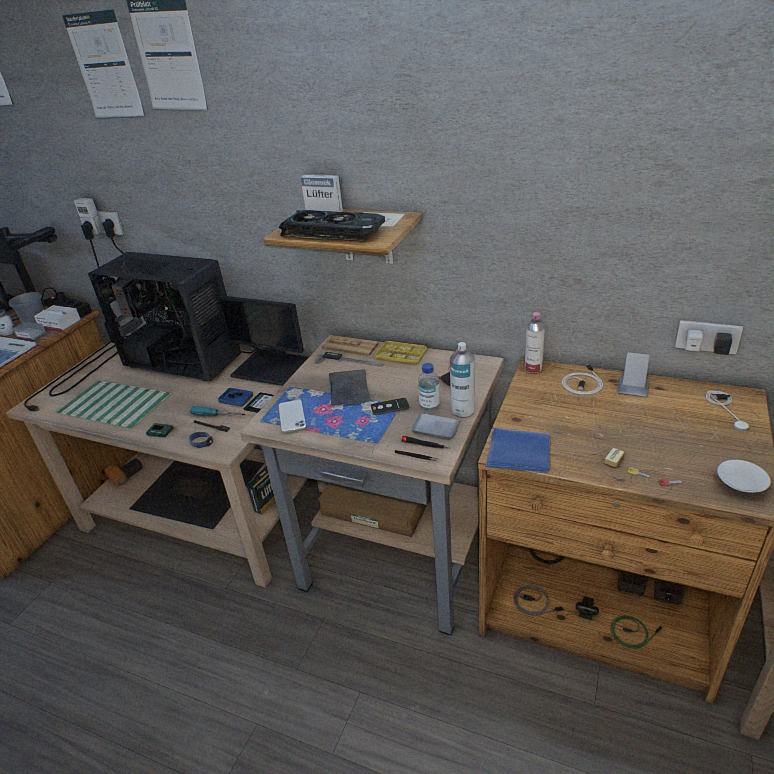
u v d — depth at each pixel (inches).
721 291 64.14
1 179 95.21
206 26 69.43
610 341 71.87
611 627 74.51
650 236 63.81
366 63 65.05
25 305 94.86
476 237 71.07
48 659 80.72
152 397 85.61
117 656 80.25
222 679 76.38
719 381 69.54
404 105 65.95
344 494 86.89
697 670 69.26
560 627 75.07
